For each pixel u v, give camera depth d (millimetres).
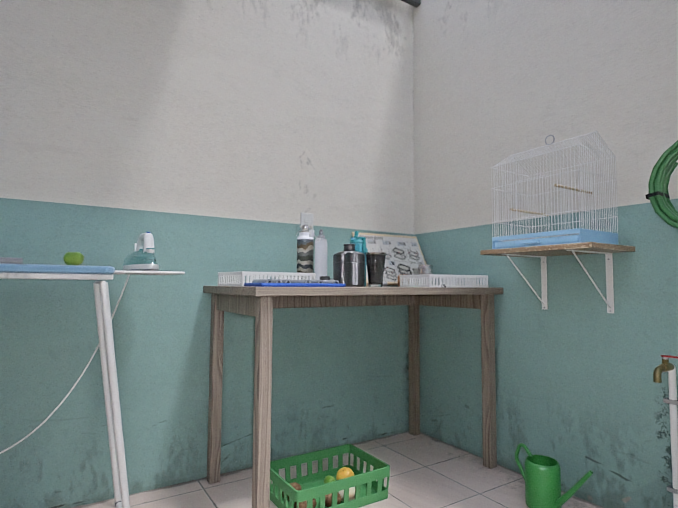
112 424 1592
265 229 2041
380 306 2377
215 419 1798
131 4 1778
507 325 1984
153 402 1747
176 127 1849
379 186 2415
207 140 1917
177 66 1864
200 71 1916
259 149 2045
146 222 1767
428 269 2179
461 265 2225
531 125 1922
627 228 1579
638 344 1534
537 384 1849
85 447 1615
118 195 1717
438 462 2012
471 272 2169
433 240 2399
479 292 1919
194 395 1832
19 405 1518
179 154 1850
